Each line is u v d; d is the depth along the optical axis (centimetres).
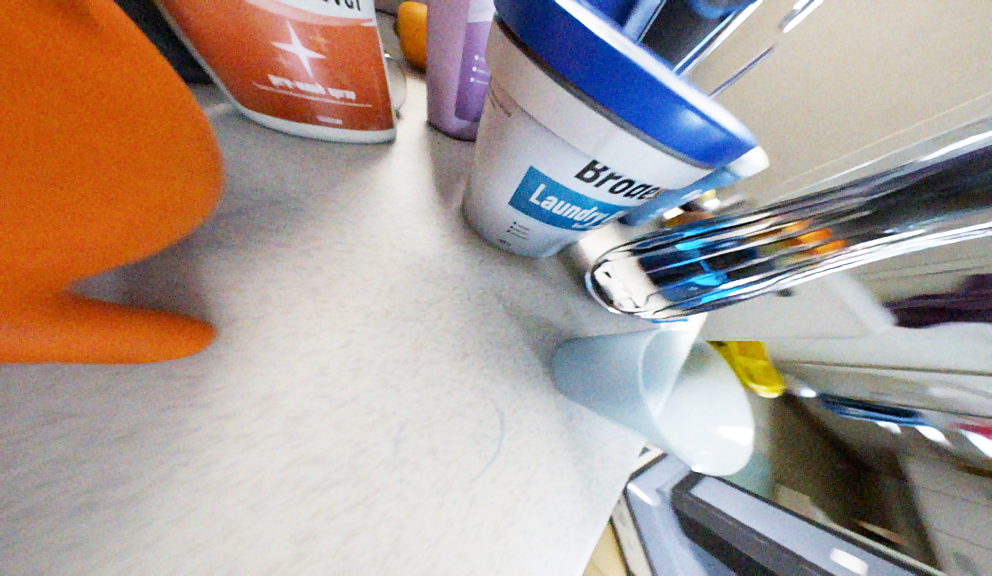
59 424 5.4
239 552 5.5
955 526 106.4
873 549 47.7
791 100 44.2
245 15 7.6
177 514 5.4
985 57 31.6
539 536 7.9
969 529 104.1
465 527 7.3
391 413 8.0
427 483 7.4
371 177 12.7
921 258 90.8
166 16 7.7
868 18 35.1
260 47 8.4
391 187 12.9
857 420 143.5
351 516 6.5
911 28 33.6
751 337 66.4
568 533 8.3
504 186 9.0
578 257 16.6
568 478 9.2
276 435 6.7
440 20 11.3
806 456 145.6
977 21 30.7
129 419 5.8
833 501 135.0
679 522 66.5
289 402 7.1
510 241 12.5
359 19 8.9
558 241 12.1
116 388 6.0
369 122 12.5
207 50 8.3
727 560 56.0
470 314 11.0
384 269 10.4
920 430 124.8
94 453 5.4
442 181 14.9
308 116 11.1
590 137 5.7
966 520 106.4
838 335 52.4
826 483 140.4
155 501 5.4
